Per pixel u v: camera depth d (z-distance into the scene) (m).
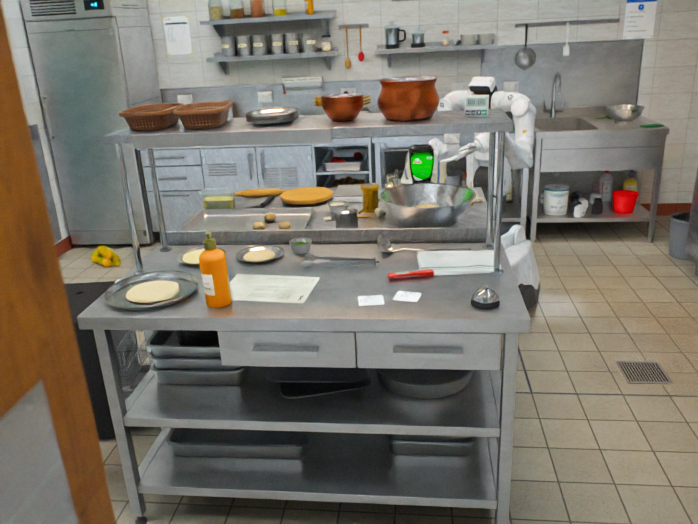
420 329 1.807
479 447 2.285
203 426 2.063
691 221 3.994
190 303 1.979
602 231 4.954
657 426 2.629
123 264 4.810
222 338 1.905
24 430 0.574
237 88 5.306
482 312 1.813
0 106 0.546
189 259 2.319
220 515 2.278
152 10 5.164
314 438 2.384
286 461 2.267
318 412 2.060
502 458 1.965
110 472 2.533
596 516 2.181
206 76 5.302
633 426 2.637
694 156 5.067
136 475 2.187
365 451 2.297
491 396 2.095
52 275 0.622
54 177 5.030
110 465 2.574
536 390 2.925
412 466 2.207
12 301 0.560
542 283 4.069
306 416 2.043
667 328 3.419
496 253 2.059
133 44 4.847
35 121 4.785
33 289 0.591
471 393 2.118
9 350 0.556
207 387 2.239
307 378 2.181
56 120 4.842
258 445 2.258
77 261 4.928
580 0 4.766
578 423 2.676
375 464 2.227
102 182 4.979
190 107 2.210
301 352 1.850
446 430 1.958
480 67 5.019
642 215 4.647
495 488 2.084
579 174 5.224
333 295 1.980
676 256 4.339
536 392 2.908
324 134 1.956
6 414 0.550
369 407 2.072
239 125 2.105
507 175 3.482
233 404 2.129
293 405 2.105
